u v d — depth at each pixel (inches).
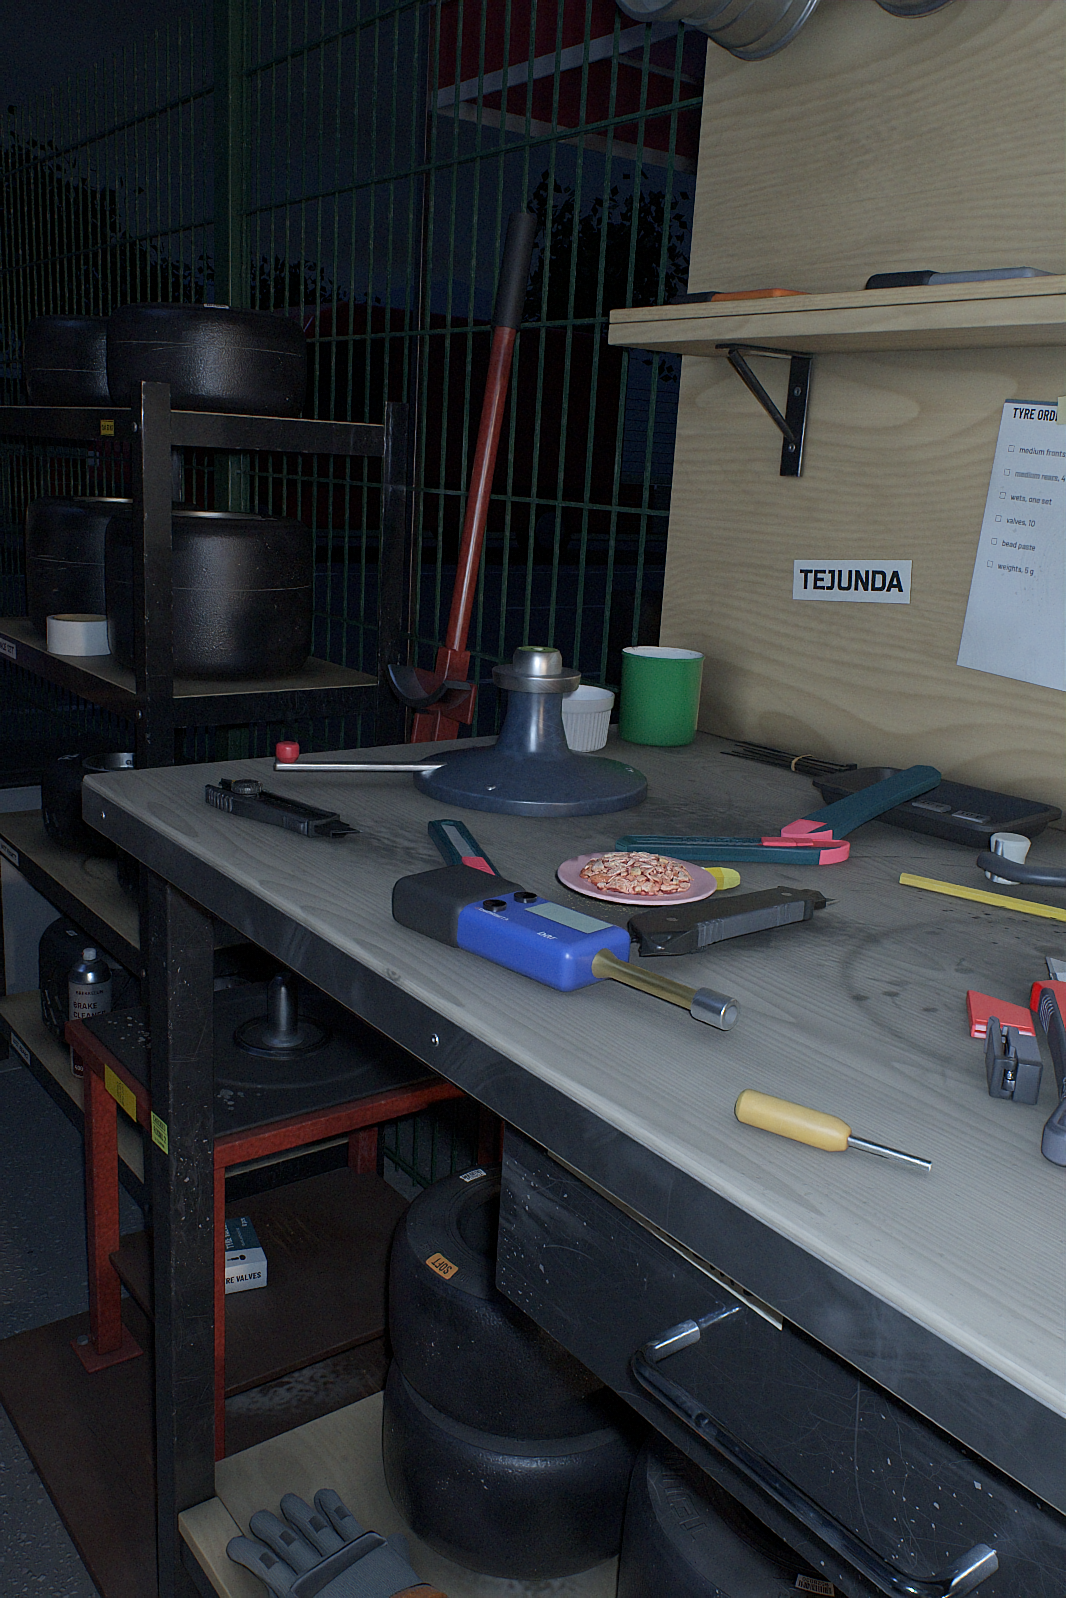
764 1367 21.74
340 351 510.61
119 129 97.45
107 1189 62.36
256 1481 47.84
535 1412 42.14
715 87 48.73
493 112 163.07
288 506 512.57
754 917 29.29
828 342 42.00
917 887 34.41
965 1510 18.77
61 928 87.66
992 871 34.50
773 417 46.52
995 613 41.76
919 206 42.44
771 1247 19.00
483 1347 41.90
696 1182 20.14
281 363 67.80
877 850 37.62
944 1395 16.80
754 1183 19.66
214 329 65.36
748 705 50.65
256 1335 57.96
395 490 69.09
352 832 36.41
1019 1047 23.20
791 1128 20.83
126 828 38.18
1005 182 40.00
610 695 49.06
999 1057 22.75
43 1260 72.89
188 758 87.76
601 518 606.72
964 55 40.63
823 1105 22.21
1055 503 39.76
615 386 594.21
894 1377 17.42
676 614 53.27
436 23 64.93
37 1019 90.71
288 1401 62.21
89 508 77.29
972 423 41.74
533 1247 26.73
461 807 39.64
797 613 48.24
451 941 28.12
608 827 38.39
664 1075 22.97
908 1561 19.71
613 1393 42.75
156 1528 54.54
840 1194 19.49
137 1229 76.24
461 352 542.86
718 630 51.50
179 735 96.90
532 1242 26.74
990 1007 26.09
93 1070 60.53
